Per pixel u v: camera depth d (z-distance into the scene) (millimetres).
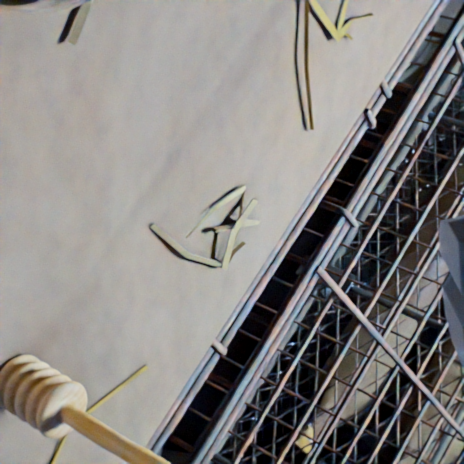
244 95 398
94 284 369
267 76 405
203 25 367
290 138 432
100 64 336
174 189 385
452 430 1190
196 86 375
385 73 472
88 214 355
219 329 439
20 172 325
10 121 315
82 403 345
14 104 314
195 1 360
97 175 352
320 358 2200
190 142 383
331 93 444
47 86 322
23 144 322
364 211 1386
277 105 417
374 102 504
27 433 368
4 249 331
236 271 434
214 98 385
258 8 387
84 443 395
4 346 345
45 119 326
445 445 1185
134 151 362
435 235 1235
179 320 415
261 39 395
